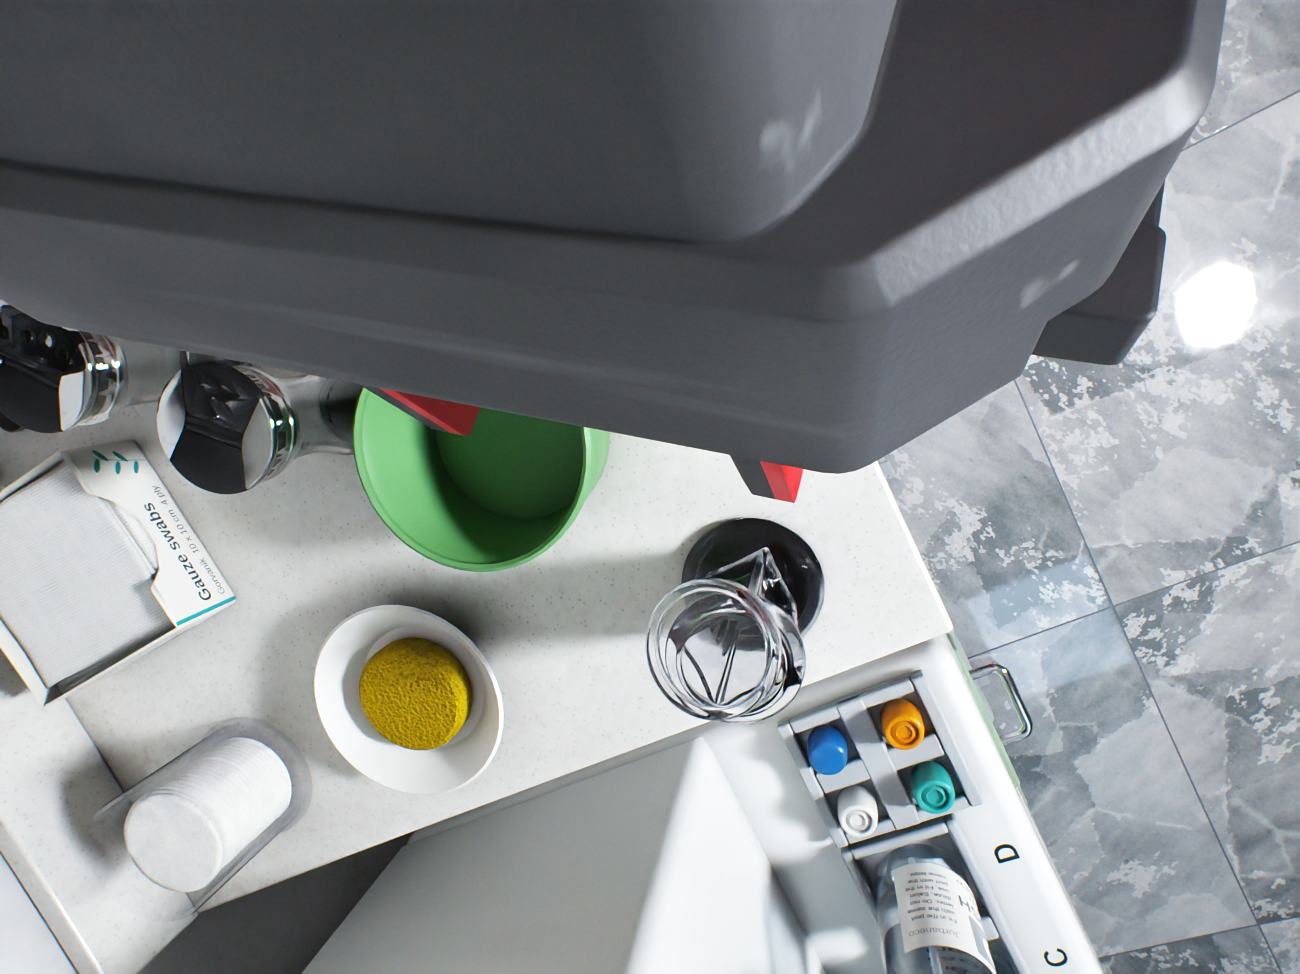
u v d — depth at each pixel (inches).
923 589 14.33
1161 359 44.36
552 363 2.18
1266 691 47.23
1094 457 46.17
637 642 15.67
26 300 3.07
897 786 19.02
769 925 18.76
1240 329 43.31
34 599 16.54
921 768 18.80
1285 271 42.34
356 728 16.71
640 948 13.44
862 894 19.81
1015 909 19.59
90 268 2.52
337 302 2.20
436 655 15.78
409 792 16.34
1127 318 2.05
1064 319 2.12
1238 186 41.90
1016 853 19.24
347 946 18.51
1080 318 2.09
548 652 16.10
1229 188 41.99
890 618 14.57
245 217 1.98
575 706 16.26
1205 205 42.35
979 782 19.05
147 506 16.31
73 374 12.28
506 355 2.22
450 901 18.14
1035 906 19.47
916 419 2.21
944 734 18.50
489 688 15.79
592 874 16.26
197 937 19.93
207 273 2.28
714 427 2.28
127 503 15.93
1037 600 48.62
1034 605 48.73
